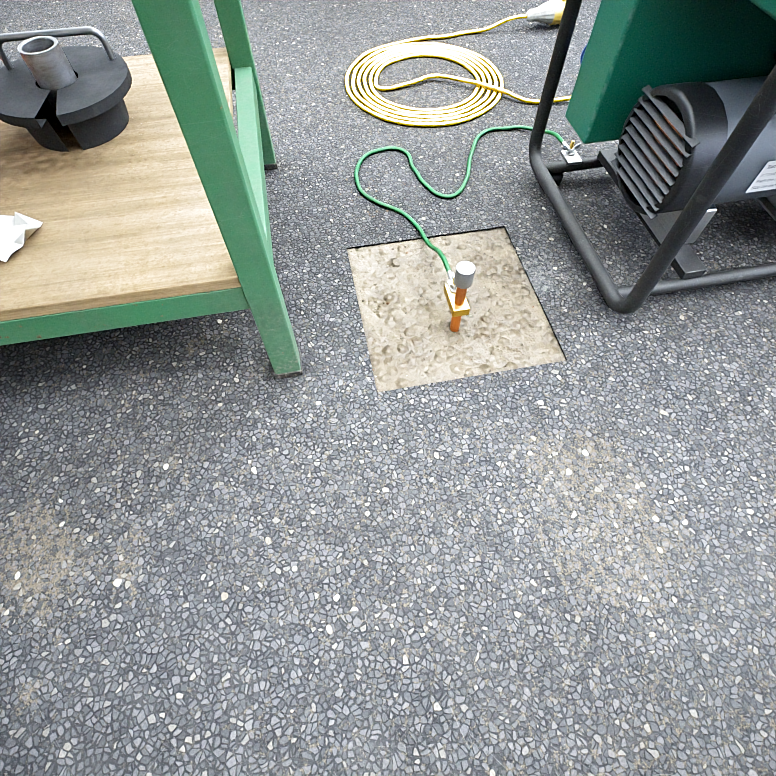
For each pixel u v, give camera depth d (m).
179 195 0.632
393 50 1.256
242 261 0.533
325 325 0.796
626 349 0.771
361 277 0.857
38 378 0.743
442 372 0.753
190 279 0.555
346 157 1.031
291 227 0.918
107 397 0.725
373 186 0.981
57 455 0.677
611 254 0.881
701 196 0.560
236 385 0.736
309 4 1.410
